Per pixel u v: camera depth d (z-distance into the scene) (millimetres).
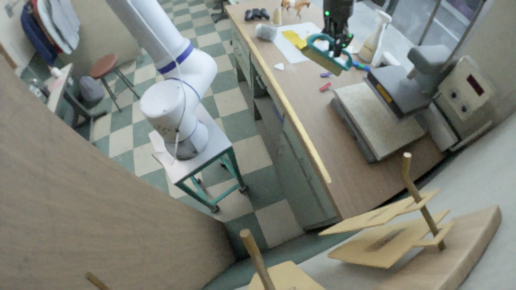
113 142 1621
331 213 714
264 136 1609
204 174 1546
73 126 1609
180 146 704
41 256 85
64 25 929
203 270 559
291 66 874
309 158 697
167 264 359
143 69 2091
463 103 462
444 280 70
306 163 805
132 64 2142
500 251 60
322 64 494
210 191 1487
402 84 556
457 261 75
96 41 1540
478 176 219
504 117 404
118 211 269
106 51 1723
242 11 1120
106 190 255
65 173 168
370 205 602
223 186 1512
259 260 103
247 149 1666
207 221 921
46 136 142
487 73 426
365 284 158
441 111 707
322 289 120
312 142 698
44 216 111
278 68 854
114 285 176
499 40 321
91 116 1635
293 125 740
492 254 65
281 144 1038
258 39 965
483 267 63
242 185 1354
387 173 657
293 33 985
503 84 372
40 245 90
